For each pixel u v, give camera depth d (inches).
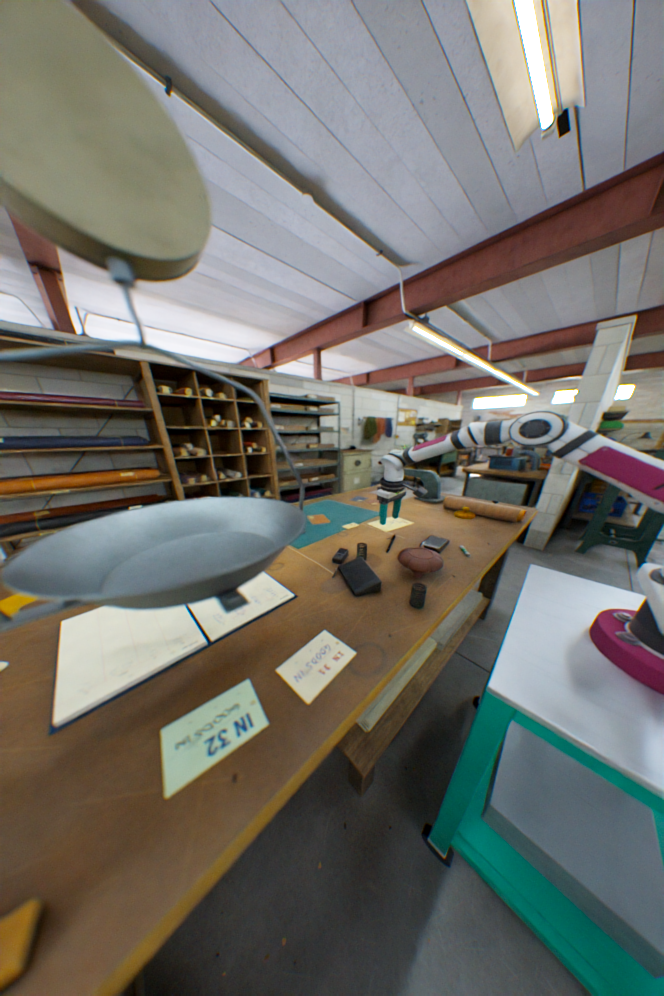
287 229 62.51
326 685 13.08
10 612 18.22
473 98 38.04
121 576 10.65
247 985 17.67
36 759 10.10
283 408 101.56
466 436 18.02
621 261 74.14
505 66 26.57
